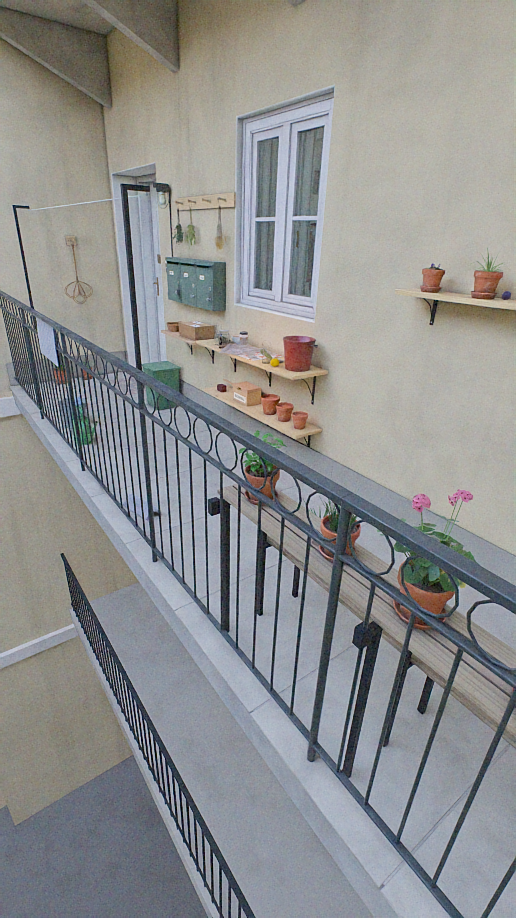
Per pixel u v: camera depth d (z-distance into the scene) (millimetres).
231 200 3235
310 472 1164
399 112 2093
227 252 3454
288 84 2585
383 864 1267
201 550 2523
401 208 2200
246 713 1735
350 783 1366
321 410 3014
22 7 3726
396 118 2112
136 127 4145
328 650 1277
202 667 2026
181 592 2218
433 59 1917
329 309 2741
